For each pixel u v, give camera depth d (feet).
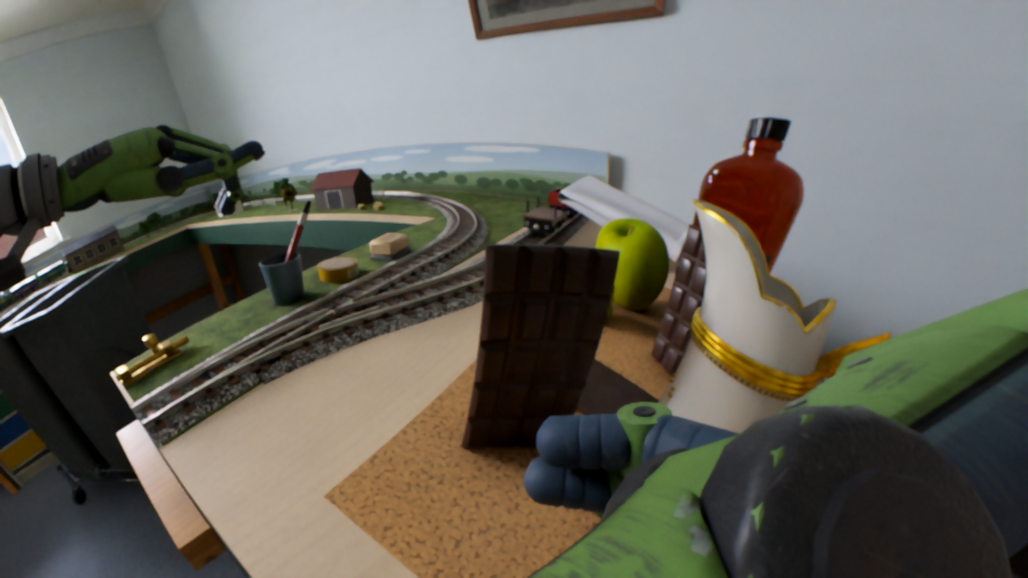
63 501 5.161
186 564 3.738
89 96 4.405
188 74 4.536
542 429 0.223
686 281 0.371
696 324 0.197
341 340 0.996
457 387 0.728
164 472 1.056
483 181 2.393
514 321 0.411
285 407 0.859
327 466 0.682
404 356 0.878
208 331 1.346
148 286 7.032
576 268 0.314
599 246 0.709
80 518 4.760
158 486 1.017
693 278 0.349
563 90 1.236
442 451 0.615
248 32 3.054
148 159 0.677
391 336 0.968
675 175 0.910
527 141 1.814
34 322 2.778
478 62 1.611
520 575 0.396
